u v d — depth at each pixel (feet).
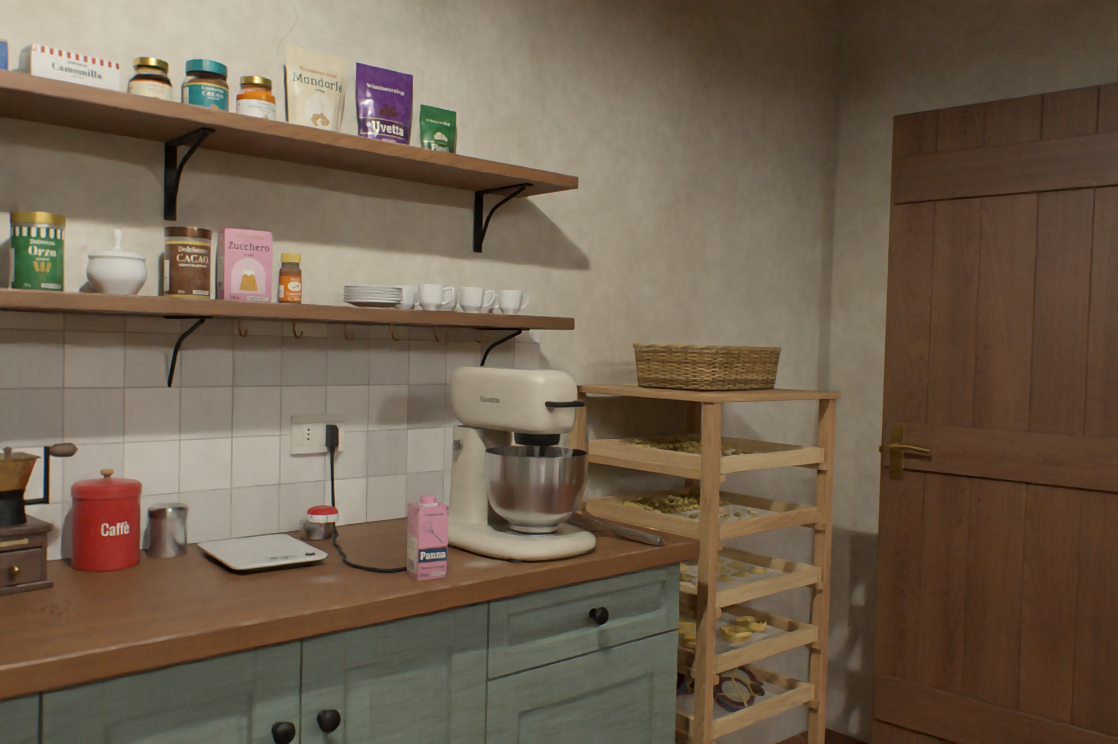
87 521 5.131
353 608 4.667
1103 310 8.158
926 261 9.190
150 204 5.681
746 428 9.639
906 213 9.321
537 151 7.660
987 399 8.811
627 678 6.187
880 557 9.521
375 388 6.706
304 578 5.113
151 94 5.362
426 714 5.146
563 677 5.806
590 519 7.052
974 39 9.371
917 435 9.206
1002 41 9.166
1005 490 8.708
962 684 8.991
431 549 5.144
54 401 5.339
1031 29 8.962
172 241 5.460
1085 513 8.261
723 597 6.898
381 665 4.970
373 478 6.725
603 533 6.541
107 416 5.529
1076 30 8.664
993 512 8.781
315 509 6.080
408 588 4.961
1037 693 8.534
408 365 6.880
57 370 5.343
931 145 9.151
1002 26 9.166
